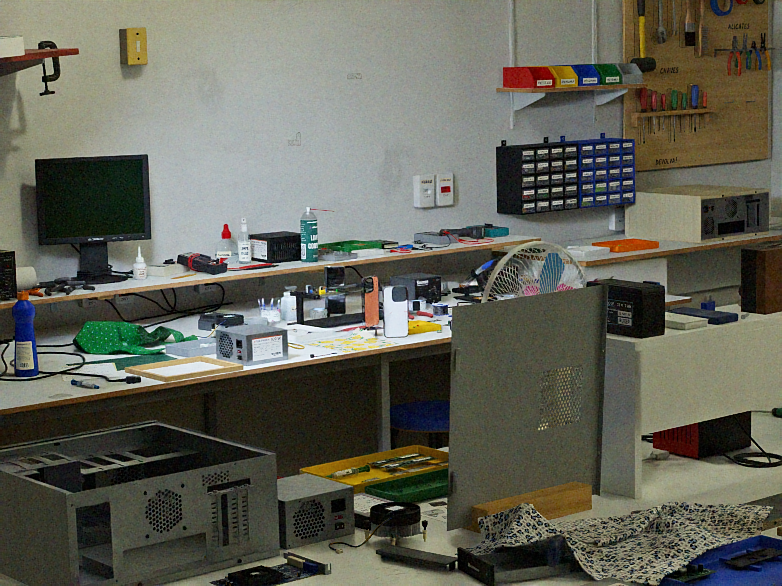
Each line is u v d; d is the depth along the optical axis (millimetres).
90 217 5710
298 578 3022
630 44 7311
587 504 3411
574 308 3374
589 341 3413
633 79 7099
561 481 3423
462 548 3050
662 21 7370
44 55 5304
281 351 5141
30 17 5673
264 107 6260
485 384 3261
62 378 4950
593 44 7210
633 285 3511
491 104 6912
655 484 3592
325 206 6464
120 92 5900
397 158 6649
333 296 5956
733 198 7127
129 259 5980
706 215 7039
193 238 6128
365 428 6672
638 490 3488
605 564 3058
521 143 7028
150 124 5982
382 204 6625
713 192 7154
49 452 3246
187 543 3180
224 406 6271
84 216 5704
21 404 4615
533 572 2992
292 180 6363
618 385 3488
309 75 6367
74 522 2897
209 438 3267
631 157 7220
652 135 7439
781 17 7846
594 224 7318
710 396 3595
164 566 3043
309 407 6502
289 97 6322
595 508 3425
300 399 6473
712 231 7069
